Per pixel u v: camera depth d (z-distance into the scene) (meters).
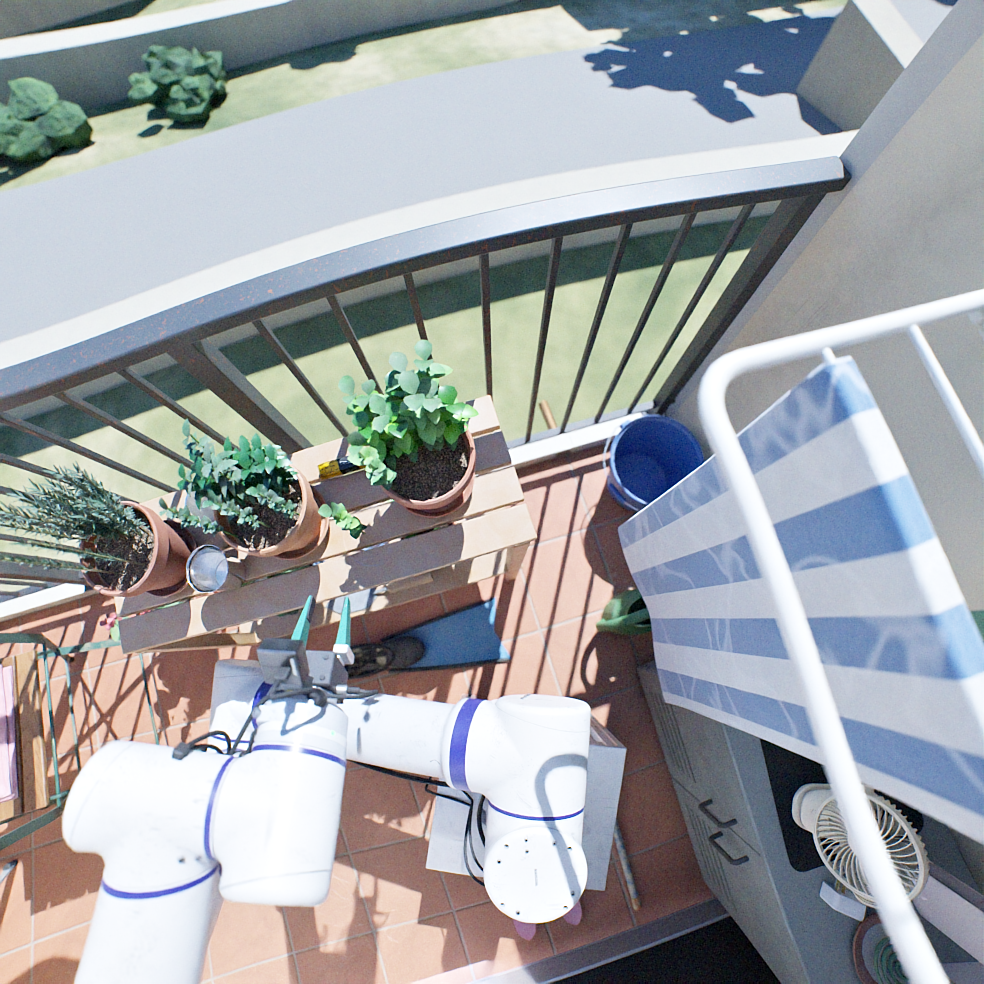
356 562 0.805
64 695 1.436
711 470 0.591
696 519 0.665
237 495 0.651
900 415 0.723
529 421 1.354
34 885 1.297
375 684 1.469
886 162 0.607
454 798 0.943
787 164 0.664
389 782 1.394
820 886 0.787
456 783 0.761
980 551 0.639
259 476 0.655
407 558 0.807
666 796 1.381
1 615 1.452
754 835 0.823
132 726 1.417
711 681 0.738
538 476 1.631
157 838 0.388
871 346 0.740
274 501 0.596
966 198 0.531
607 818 0.936
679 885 1.310
